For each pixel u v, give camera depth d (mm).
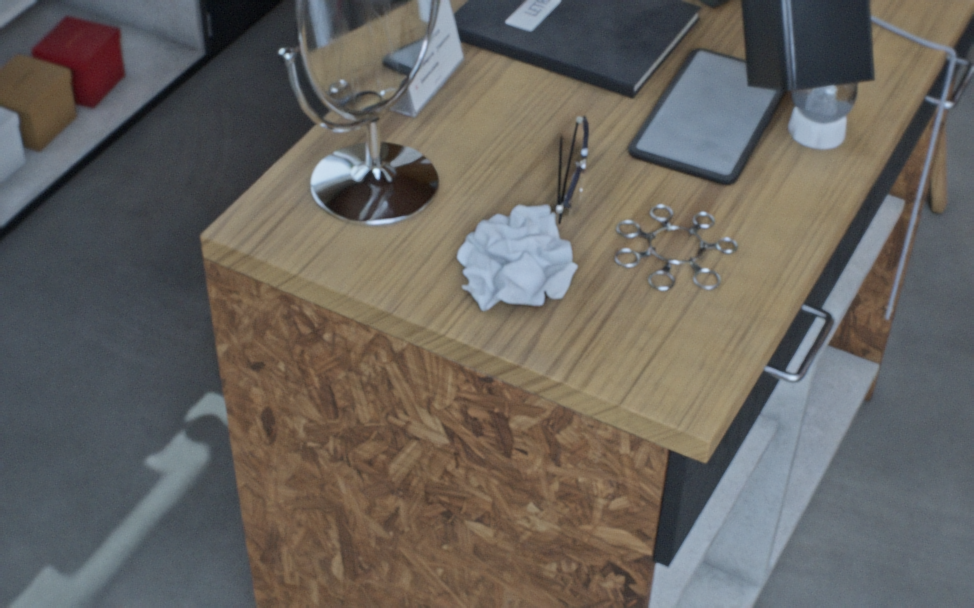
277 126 3011
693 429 1278
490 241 1402
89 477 2382
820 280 1573
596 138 1547
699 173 1503
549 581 1505
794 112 1550
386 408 1458
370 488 1556
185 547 2293
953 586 2273
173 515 2335
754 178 1510
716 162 1513
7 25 3092
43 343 2583
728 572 2175
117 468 2397
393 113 1568
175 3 2989
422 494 1518
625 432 1313
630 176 1507
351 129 1410
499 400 1368
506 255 1393
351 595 1709
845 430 2378
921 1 1745
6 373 2532
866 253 2165
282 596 1790
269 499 1666
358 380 1452
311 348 1457
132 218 2812
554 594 1515
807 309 1534
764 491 2034
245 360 1523
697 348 1344
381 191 1462
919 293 2721
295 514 1659
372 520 1591
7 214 2687
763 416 1945
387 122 1558
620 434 1318
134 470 2395
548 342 1345
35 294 2666
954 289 2730
